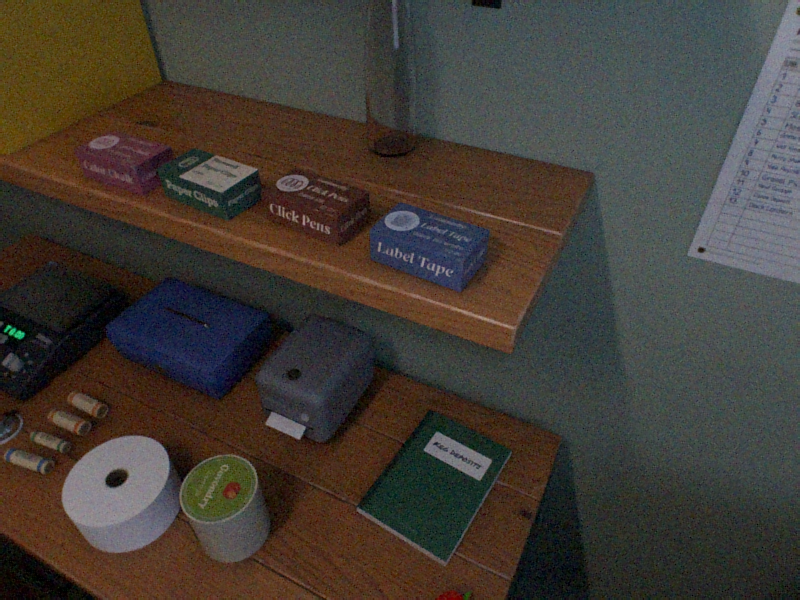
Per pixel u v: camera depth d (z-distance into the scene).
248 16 0.763
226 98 0.840
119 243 1.274
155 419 0.981
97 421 0.979
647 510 0.993
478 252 0.519
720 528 0.936
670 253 0.690
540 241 0.570
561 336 0.847
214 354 0.978
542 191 0.639
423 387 1.025
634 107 0.609
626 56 0.584
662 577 1.090
